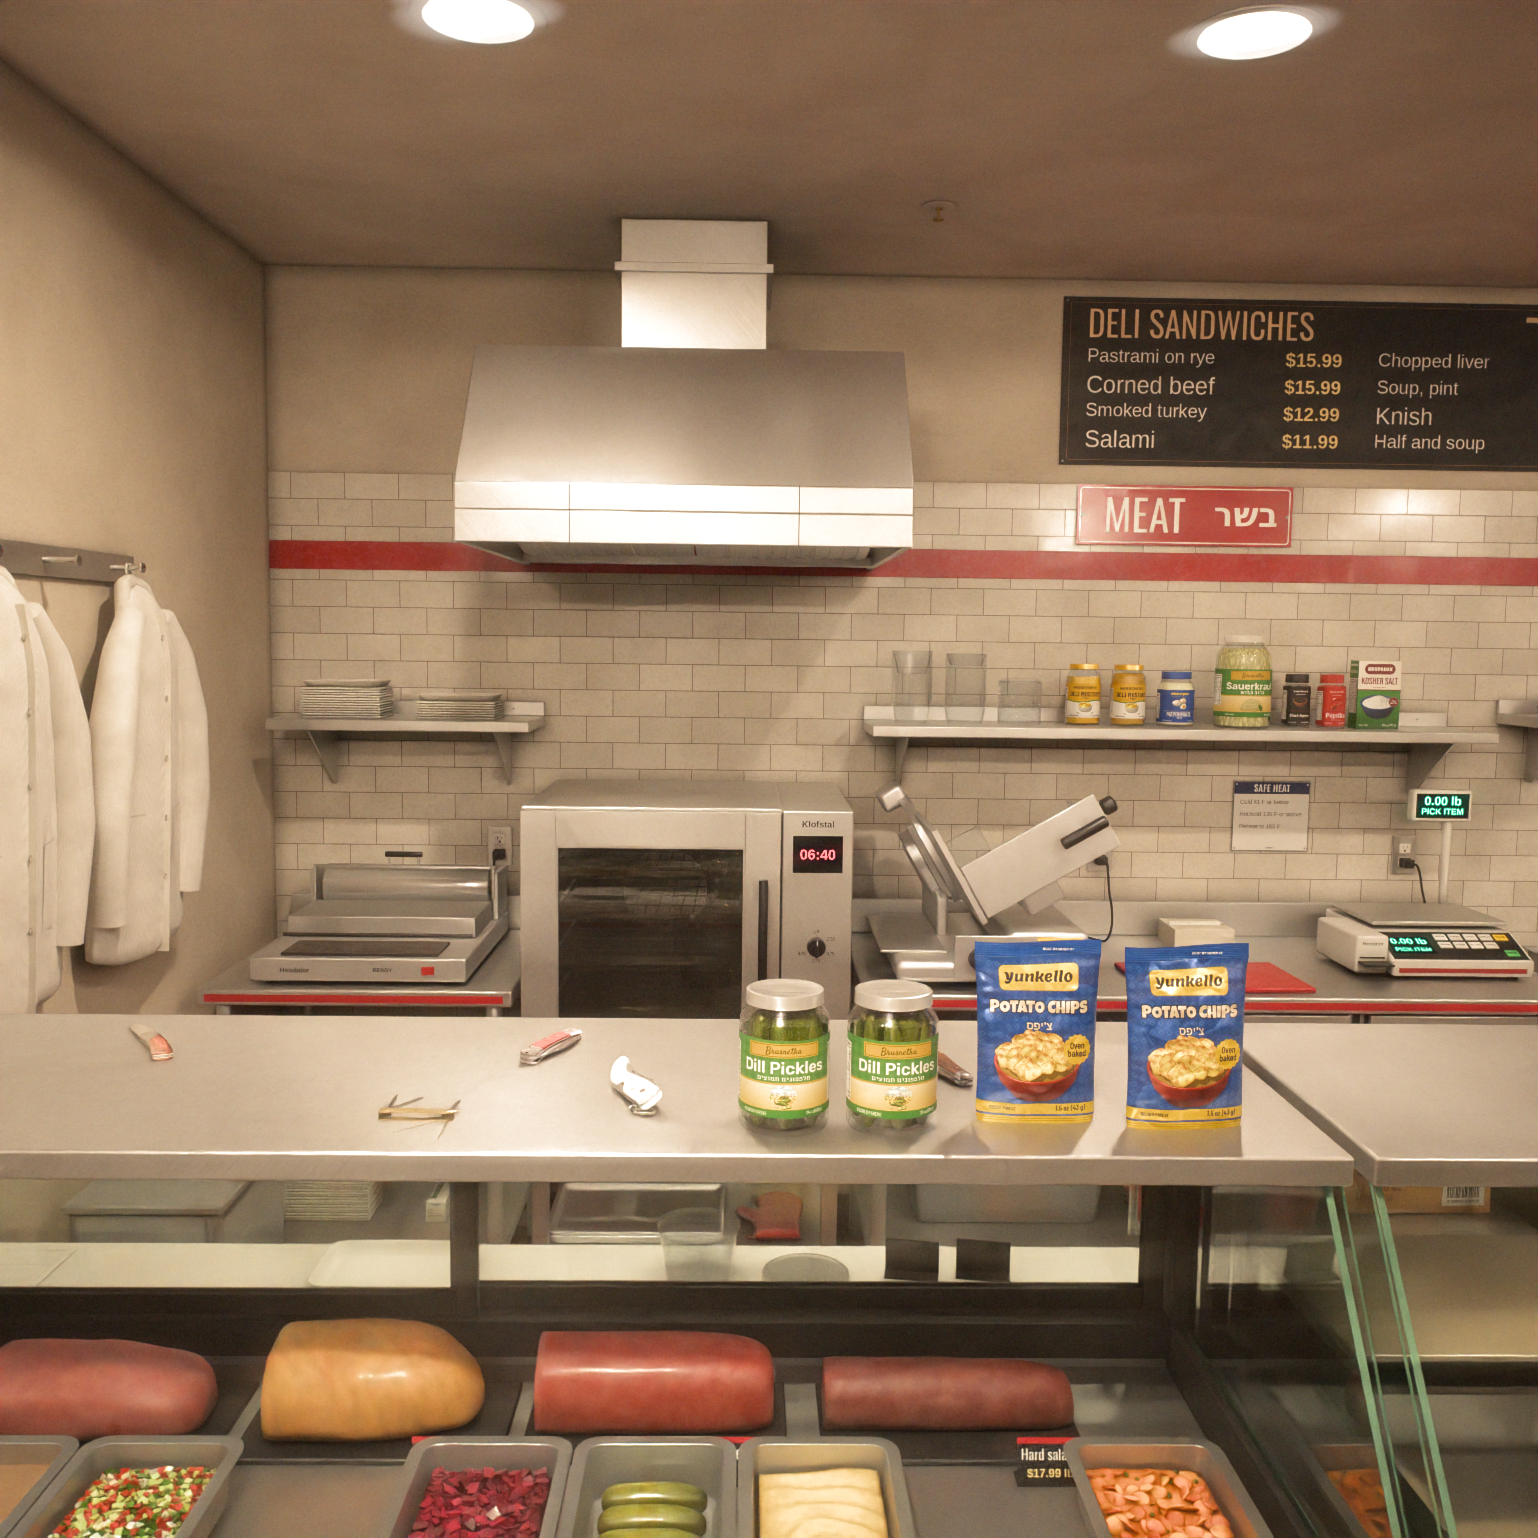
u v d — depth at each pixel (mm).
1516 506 4011
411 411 3936
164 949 3021
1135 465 3984
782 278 3921
